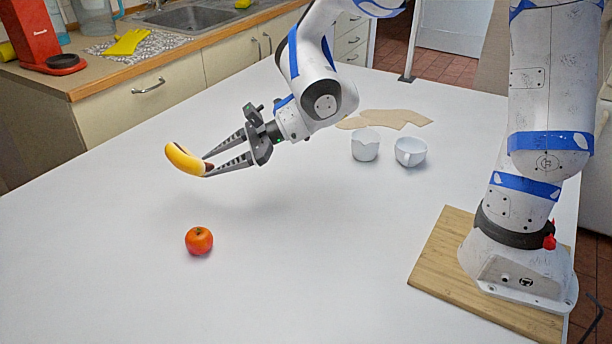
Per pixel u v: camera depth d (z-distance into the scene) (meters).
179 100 1.653
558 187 0.673
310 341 0.715
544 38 0.539
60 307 0.779
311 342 0.713
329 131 1.318
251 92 1.572
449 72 3.617
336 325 0.740
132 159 1.197
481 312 0.742
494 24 2.245
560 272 0.724
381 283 0.816
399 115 1.394
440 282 0.795
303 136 0.878
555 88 0.550
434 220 0.966
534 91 0.566
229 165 0.883
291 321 0.748
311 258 0.873
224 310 0.769
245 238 0.925
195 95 1.556
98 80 1.299
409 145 1.175
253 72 1.739
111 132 1.418
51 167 1.613
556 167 0.549
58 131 1.403
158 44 1.581
